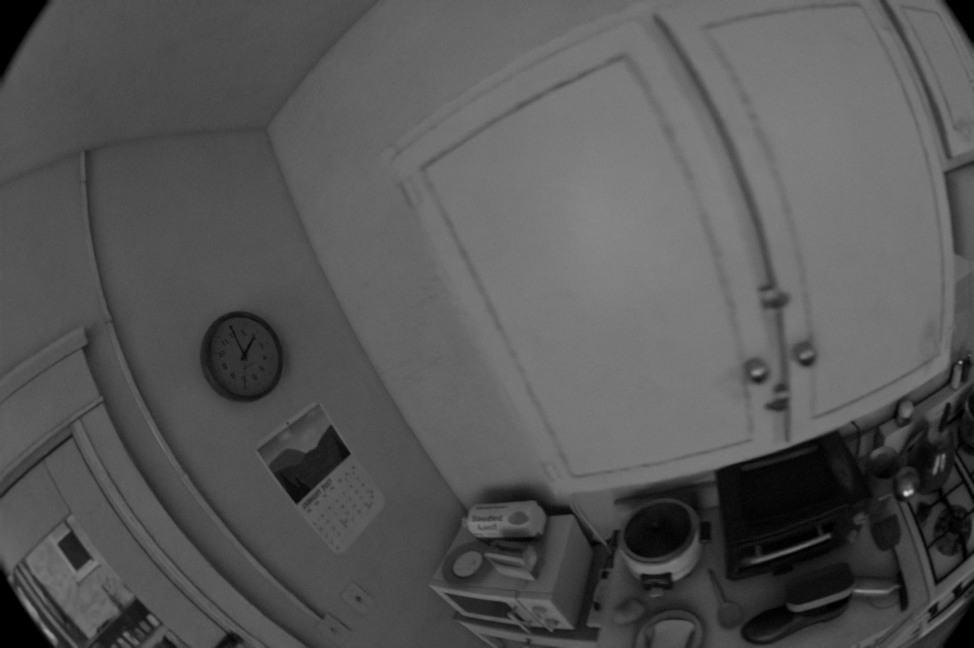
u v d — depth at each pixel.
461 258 0.510
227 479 0.606
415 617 0.870
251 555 0.561
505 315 0.519
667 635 0.513
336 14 0.615
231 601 0.444
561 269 0.460
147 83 0.369
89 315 0.379
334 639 0.609
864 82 0.172
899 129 0.166
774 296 0.355
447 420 1.118
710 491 0.825
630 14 0.300
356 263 1.012
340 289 1.082
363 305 1.066
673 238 0.387
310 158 0.931
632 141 0.361
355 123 0.828
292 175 0.986
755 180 0.316
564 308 0.479
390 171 0.518
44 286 0.252
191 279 0.662
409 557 0.975
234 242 0.801
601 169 0.389
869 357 0.304
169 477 0.475
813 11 0.163
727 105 0.293
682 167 0.349
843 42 0.161
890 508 0.358
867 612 0.195
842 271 0.296
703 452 0.475
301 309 0.967
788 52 0.220
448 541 1.150
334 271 1.063
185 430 0.555
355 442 0.990
